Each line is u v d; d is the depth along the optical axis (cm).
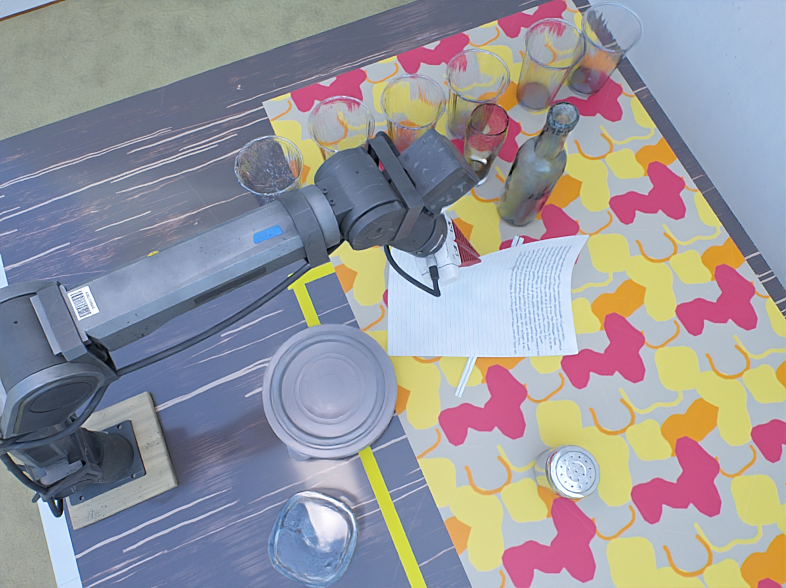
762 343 81.3
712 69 102.4
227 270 41.9
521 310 82.1
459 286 82.1
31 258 83.7
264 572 71.2
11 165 88.4
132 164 88.8
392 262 59.8
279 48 96.0
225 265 41.9
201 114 91.8
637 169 89.8
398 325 81.2
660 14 108.4
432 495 74.4
